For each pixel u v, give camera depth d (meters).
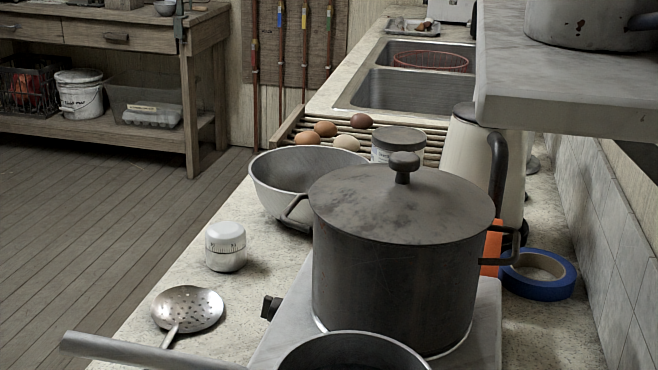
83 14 3.131
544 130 0.286
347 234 0.632
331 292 0.682
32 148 3.767
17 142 3.843
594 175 0.985
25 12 3.193
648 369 0.654
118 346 0.523
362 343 0.588
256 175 1.119
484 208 0.682
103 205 3.134
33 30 3.269
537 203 1.219
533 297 0.922
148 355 0.522
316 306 0.722
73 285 2.507
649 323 0.667
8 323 2.281
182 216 3.058
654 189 0.726
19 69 3.480
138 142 3.430
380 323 0.660
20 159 3.613
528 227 1.081
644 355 0.671
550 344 0.834
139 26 3.136
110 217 3.025
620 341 0.756
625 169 0.851
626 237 0.781
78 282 2.526
